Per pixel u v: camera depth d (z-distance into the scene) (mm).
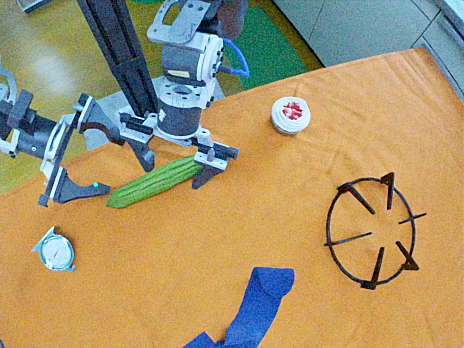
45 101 1273
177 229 390
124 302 355
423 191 420
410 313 356
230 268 376
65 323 338
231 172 418
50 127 285
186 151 425
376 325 352
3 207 386
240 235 390
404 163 435
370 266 380
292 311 359
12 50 1406
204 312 356
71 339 331
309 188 414
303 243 389
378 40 852
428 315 353
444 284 369
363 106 465
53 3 1550
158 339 342
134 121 341
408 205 404
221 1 223
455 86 607
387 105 470
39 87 1302
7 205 387
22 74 1335
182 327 349
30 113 236
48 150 285
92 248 376
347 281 373
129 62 387
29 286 350
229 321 354
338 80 480
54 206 391
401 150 442
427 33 620
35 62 1361
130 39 355
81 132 346
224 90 1308
